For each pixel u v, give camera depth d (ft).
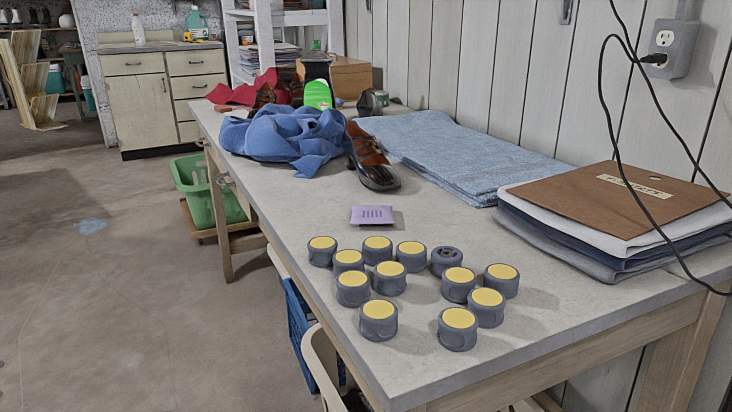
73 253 8.431
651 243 2.254
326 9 7.386
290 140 4.055
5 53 15.660
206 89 13.178
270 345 6.136
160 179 11.813
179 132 13.289
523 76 4.176
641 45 3.167
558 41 3.768
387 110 5.873
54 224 9.530
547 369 2.310
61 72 20.386
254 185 3.600
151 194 10.917
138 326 6.529
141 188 11.271
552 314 2.108
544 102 4.015
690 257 2.542
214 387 5.489
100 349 6.111
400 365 1.831
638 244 2.227
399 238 2.785
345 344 2.031
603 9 3.367
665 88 3.076
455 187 3.417
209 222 8.514
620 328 2.473
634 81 3.258
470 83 4.852
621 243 2.218
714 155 2.885
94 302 7.060
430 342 1.950
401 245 2.478
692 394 3.302
